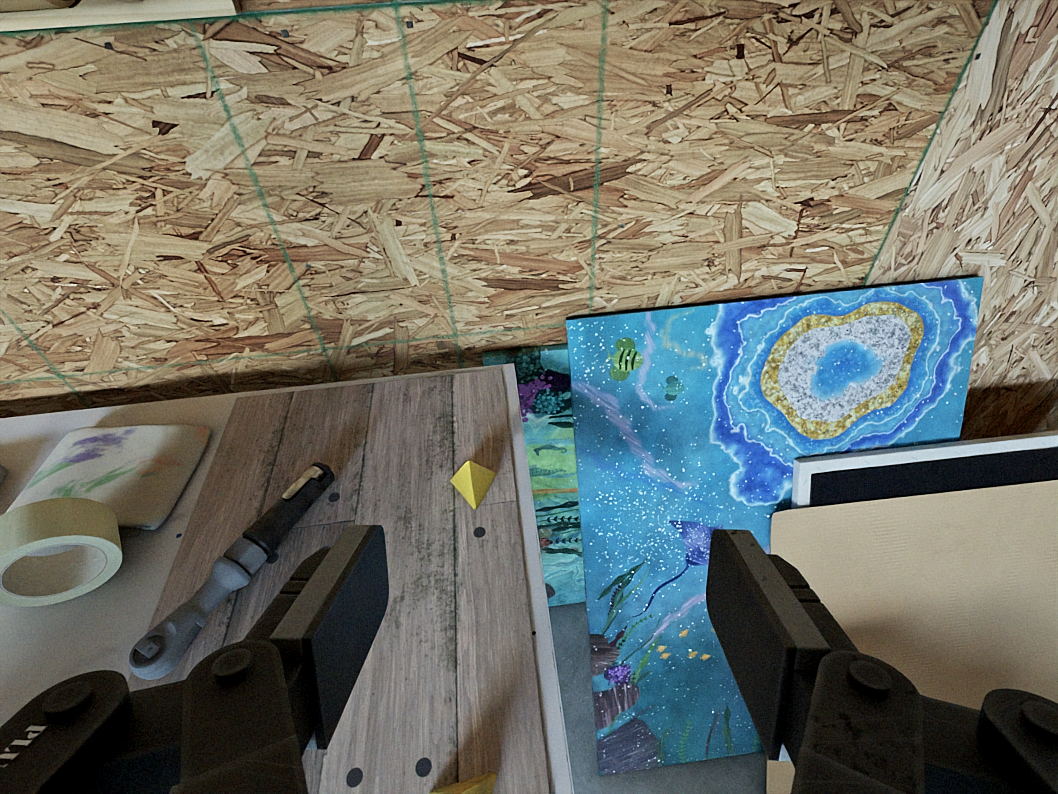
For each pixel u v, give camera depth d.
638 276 0.783
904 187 0.733
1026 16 0.601
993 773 0.066
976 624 0.972
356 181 0.641
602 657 0.986
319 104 0.580
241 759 0.058
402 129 0.607
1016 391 1.085
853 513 0.904
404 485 0.643
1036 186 0.756
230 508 0.630
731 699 1.041
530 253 0.736
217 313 0.744
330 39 0.540
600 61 0.582
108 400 0.829
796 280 0.822
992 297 0.896
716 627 0.114
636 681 1.009
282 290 0.731
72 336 0.743
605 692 1.010
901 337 0.858
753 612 0.094
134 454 0.669
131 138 0.581
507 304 0.791
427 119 0.603
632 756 1.061
